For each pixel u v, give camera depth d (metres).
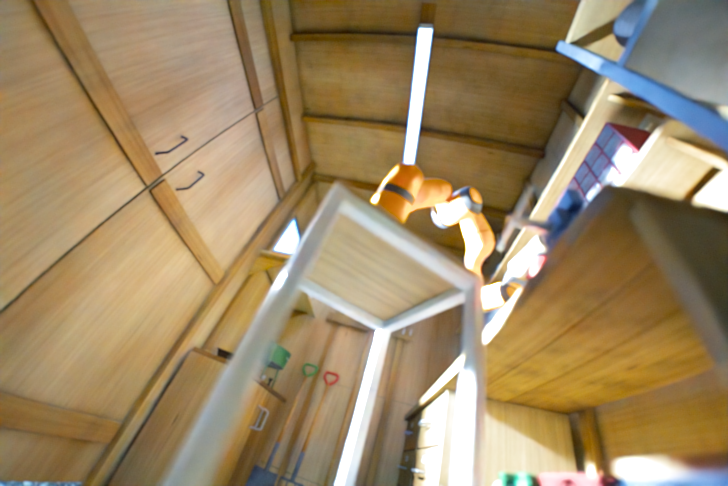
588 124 0.861
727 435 0.414
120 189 0.859
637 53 0.428
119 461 0.984
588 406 0.787
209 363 1.280
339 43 1.635
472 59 1.457
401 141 2.028
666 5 0.361
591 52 0.582
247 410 1.350
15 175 0.559
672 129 0.515
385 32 1.504
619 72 0.461
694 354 0.442
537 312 0.489
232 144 1.394
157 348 1.147
